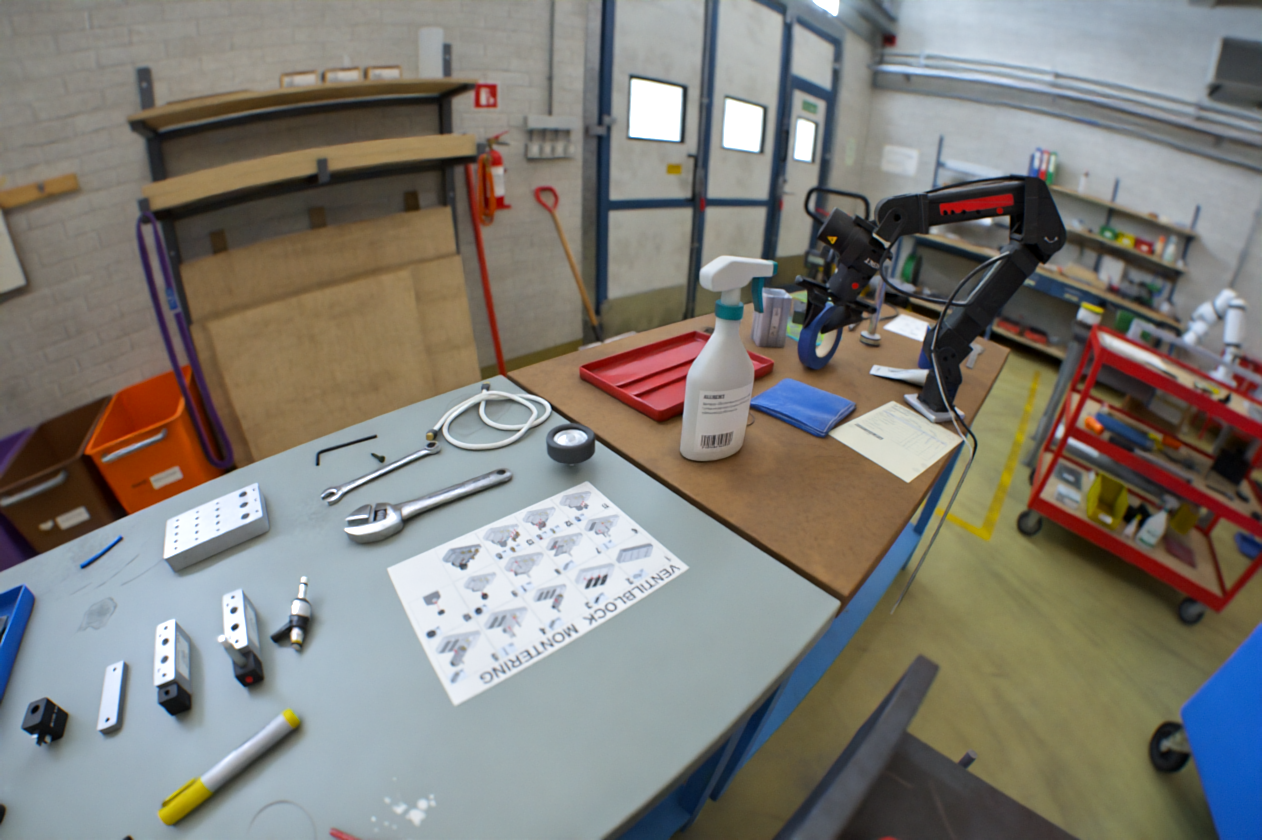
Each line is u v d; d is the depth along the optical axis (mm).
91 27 692
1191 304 2636
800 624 399
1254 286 2114
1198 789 653
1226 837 423
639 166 2796
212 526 409
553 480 567
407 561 437
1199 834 558
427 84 1513
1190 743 638
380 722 292
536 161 2315
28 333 916
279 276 1590
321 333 1696
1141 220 2776
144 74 882
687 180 3123
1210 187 2163
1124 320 2774
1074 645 1203
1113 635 1203
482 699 323
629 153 2700
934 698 1126
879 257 665
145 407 1366
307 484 524
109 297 1139
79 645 256
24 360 928
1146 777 742
